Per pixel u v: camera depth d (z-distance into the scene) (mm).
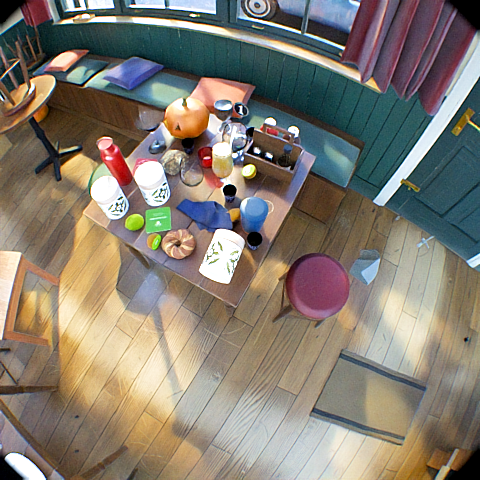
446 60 721
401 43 742
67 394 1332
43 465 595
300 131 1475
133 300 1601
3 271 1168
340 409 1356
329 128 1574
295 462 1231
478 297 1620
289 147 946
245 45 1375
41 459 606
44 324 1499
